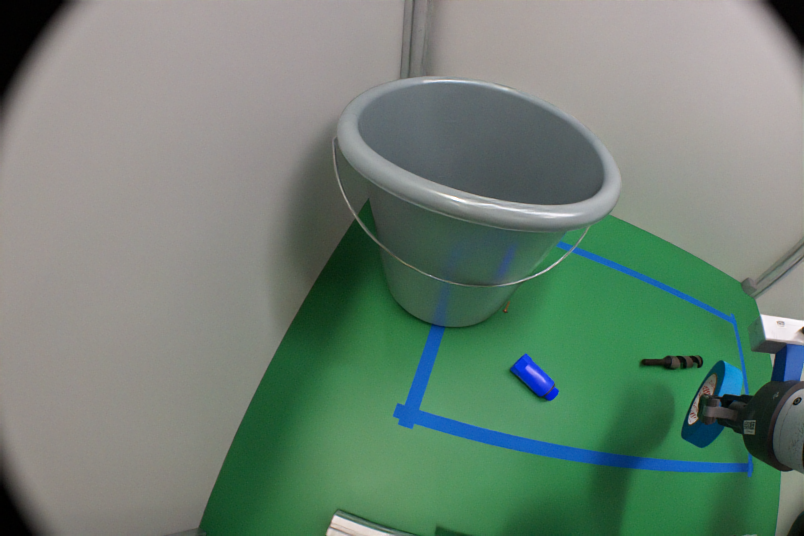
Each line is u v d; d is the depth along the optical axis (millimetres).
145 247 151
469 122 369
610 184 214
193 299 213
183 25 99
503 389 384
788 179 282
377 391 373
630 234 586
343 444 332
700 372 403
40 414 71
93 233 106
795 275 373
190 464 231
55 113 54
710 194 439
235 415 314
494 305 367
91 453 109
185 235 186
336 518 258
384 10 311
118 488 129
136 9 63
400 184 189
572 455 334
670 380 395
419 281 325
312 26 211
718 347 435
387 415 357
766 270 473
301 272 402
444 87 324
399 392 374
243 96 185
